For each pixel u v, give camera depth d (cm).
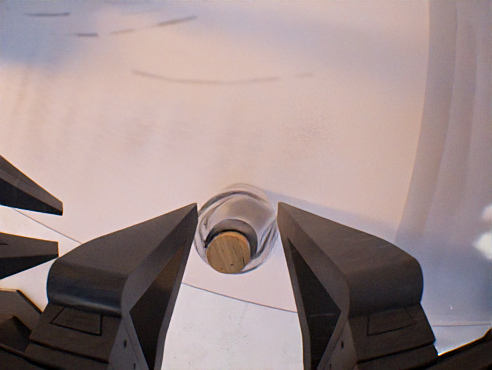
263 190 21.1
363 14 21.8
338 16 22.1
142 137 22.9
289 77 22.0
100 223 22.4
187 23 23.7
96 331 5.9
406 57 20.9
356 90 21.1
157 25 24.0
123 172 22.7
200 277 20.8
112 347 5.5
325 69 21.7
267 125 21.7
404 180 19.6
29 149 24.2
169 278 10.6
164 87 23.2
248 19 23.1
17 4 26.8
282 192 20.9
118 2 24.9
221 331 31.8
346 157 20.6
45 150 24.0
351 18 21.9
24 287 36.1
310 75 21.8
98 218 22.5
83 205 22.8
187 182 22.0
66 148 23.7
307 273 10.3
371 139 20.5
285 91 21.9
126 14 24.6
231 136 22.0
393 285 5.8
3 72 25.8
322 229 9.5
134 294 7.1
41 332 5.6
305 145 21.1
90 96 24.0
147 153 22.7
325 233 9.1
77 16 25.3
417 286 5.7
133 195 22.4
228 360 31.0
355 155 20.5
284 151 21.3
